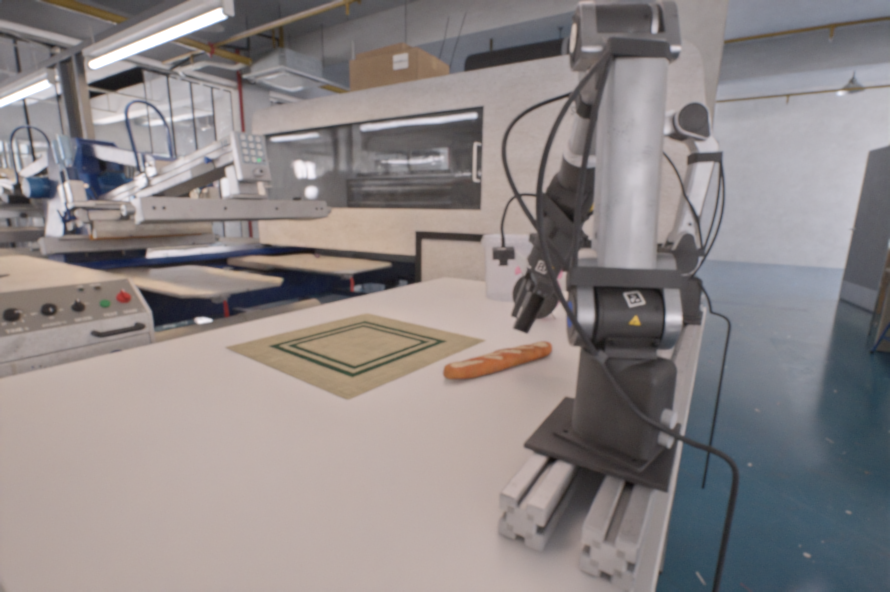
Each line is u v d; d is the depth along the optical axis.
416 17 6.023
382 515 0.374
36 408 0.555
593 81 0.467
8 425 0.510
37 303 1.024
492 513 0.379
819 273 8.887
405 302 1.234
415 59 2.343
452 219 2.285
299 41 7.251
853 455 2.112
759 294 6.411
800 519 1.661
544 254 0.343
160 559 0.321
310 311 1.109
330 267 2.353
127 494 0.393
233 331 0.919
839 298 6.193
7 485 0.400
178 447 0.472
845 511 1.707
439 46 6.130
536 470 0.377
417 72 2.353
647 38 0.364
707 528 1.610
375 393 0.625
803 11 6.018
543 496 0.342
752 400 2.735
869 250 5.492
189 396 0.600
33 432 0.496
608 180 0.377
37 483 0.405
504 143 0.440
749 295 6.318
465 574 0.314
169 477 0.419
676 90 1.657
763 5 5.878
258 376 0.678
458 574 0.314
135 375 0.670
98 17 4.907
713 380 3.060
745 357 3.562
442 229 2.329
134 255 2.539
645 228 0.378
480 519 0.371
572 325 0.395
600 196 0.387
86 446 0.470
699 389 2.901
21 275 1.226
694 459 2.069
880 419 2.492
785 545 1.528
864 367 3.356
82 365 0.707
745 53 7.198
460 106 2.147
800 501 1.766
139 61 6.867
